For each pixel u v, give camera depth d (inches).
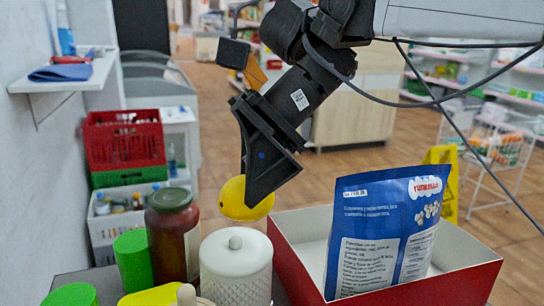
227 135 158.06
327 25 13.01
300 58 15.15
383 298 17.45
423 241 17.24
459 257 22.81
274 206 102.08
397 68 138.55
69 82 40.05
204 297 18.91
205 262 17.80
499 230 95.10
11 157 36.31
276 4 15.65
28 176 40.50
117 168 73.53
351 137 144.32
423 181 16.97
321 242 26.97
